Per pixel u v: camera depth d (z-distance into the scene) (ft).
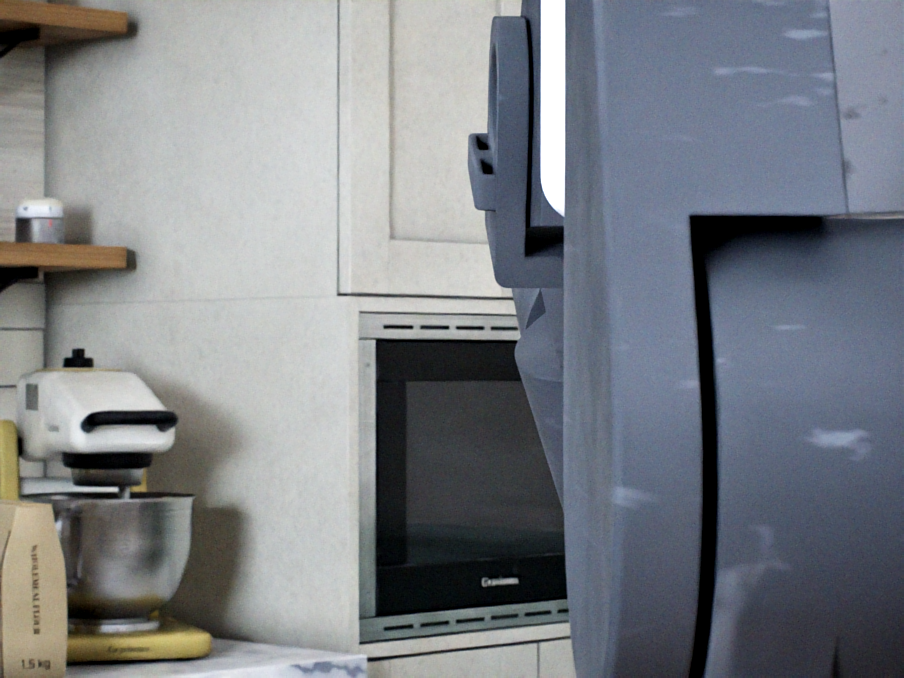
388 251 10.168
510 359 10.681
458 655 10.430
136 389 9.948
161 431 9.677
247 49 10.447
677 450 0.957
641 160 1.000
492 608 10.592
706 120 1.009
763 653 0.986
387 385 10.176
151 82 10.878
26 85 11.339
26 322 11.295
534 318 2.062
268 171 10.350
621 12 1.027
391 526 10.185
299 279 10.215
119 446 9.630
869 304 0.986
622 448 0.957
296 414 10.221
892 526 0.964
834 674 0.998
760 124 1.009
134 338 10.943
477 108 10.572
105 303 11.085
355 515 10.037
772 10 1.030
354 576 10.031
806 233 1.024
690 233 0.988
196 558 10.646
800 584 0.969
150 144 10.878
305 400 10.185
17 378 11.256
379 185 10.136
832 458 0.962
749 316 0.980
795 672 0.992
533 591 10.769
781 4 1.032
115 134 11.046
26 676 8.967
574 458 1.107
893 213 1.168
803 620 0.977
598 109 1.012
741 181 0.998
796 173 1.001
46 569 9.023
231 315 10.502
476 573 10.526
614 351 0.969
